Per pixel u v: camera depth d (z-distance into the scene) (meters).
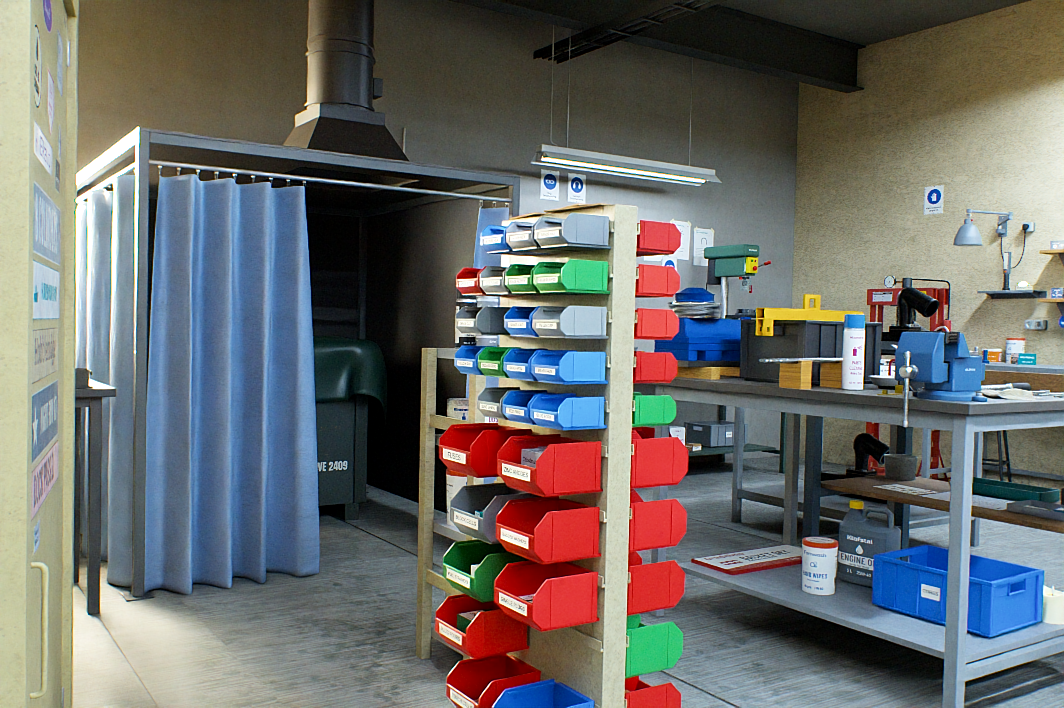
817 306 3.458
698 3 5.642
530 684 2.080
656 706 2.088
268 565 4.075
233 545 3.982
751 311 7.248
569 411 1.921
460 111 6.521
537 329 1.973
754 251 7.269
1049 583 4.234
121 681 2.842
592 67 7.112
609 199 7.247
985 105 6.896
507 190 4.664
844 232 7.922
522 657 2.245
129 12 5.353
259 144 3.878
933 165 7.242
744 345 3.449
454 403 3.021
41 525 1.880
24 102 1.476
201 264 3.861
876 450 5.065
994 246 6.837
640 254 2.092
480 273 2.166
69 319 2.314
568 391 2.093
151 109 5.436
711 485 6.697
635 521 2.035
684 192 7.656
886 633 2.859
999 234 6.801
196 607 3.588
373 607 3.640
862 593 3.293
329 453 5.169
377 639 3.273
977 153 6.947
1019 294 6.681
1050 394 2.977
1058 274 6.459
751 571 3.546
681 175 6.903
